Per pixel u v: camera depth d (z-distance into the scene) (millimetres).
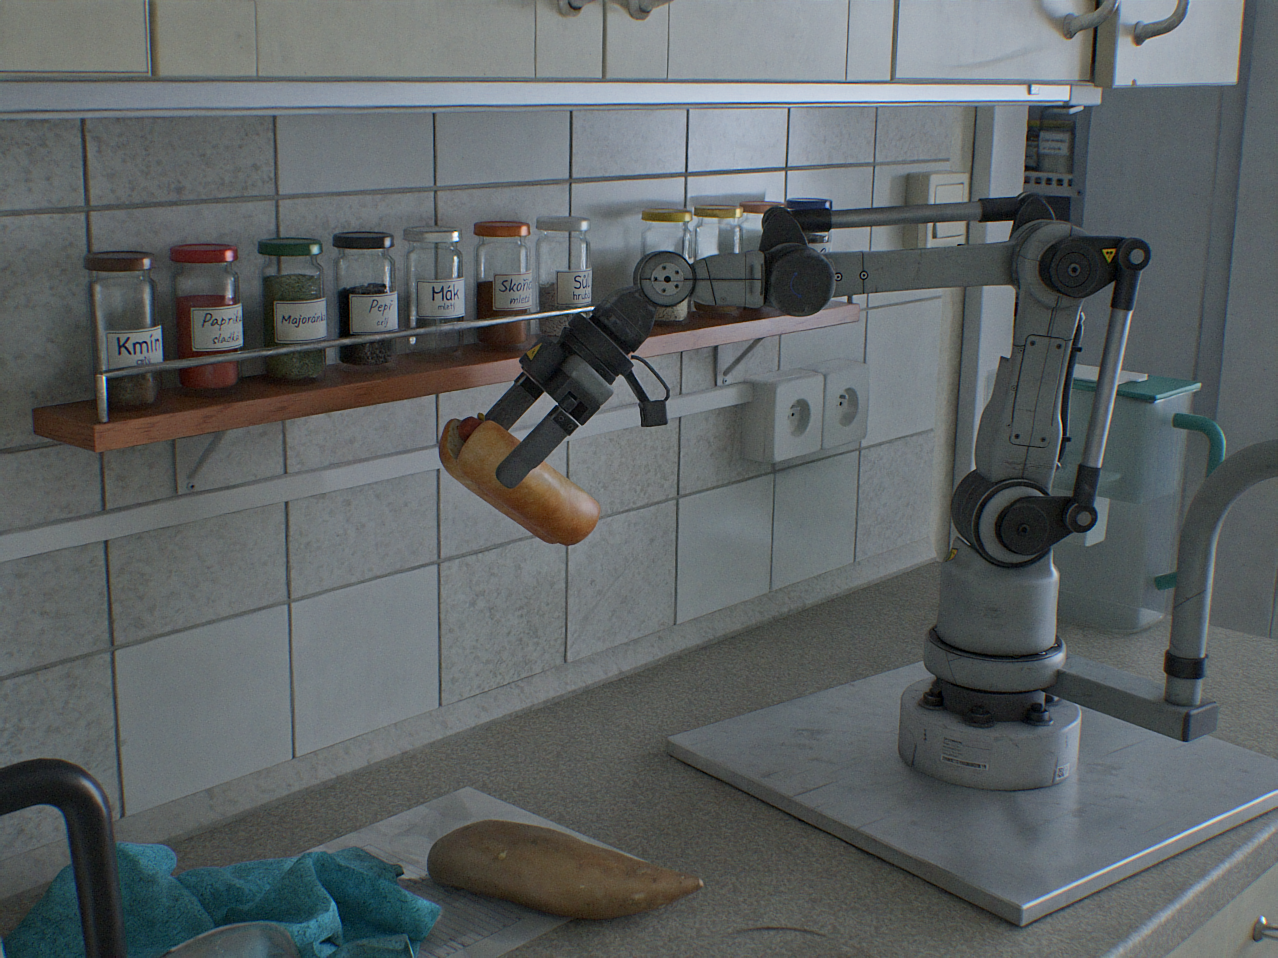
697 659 1663
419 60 890
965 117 1930
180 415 1117
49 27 734
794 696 1570
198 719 1266
